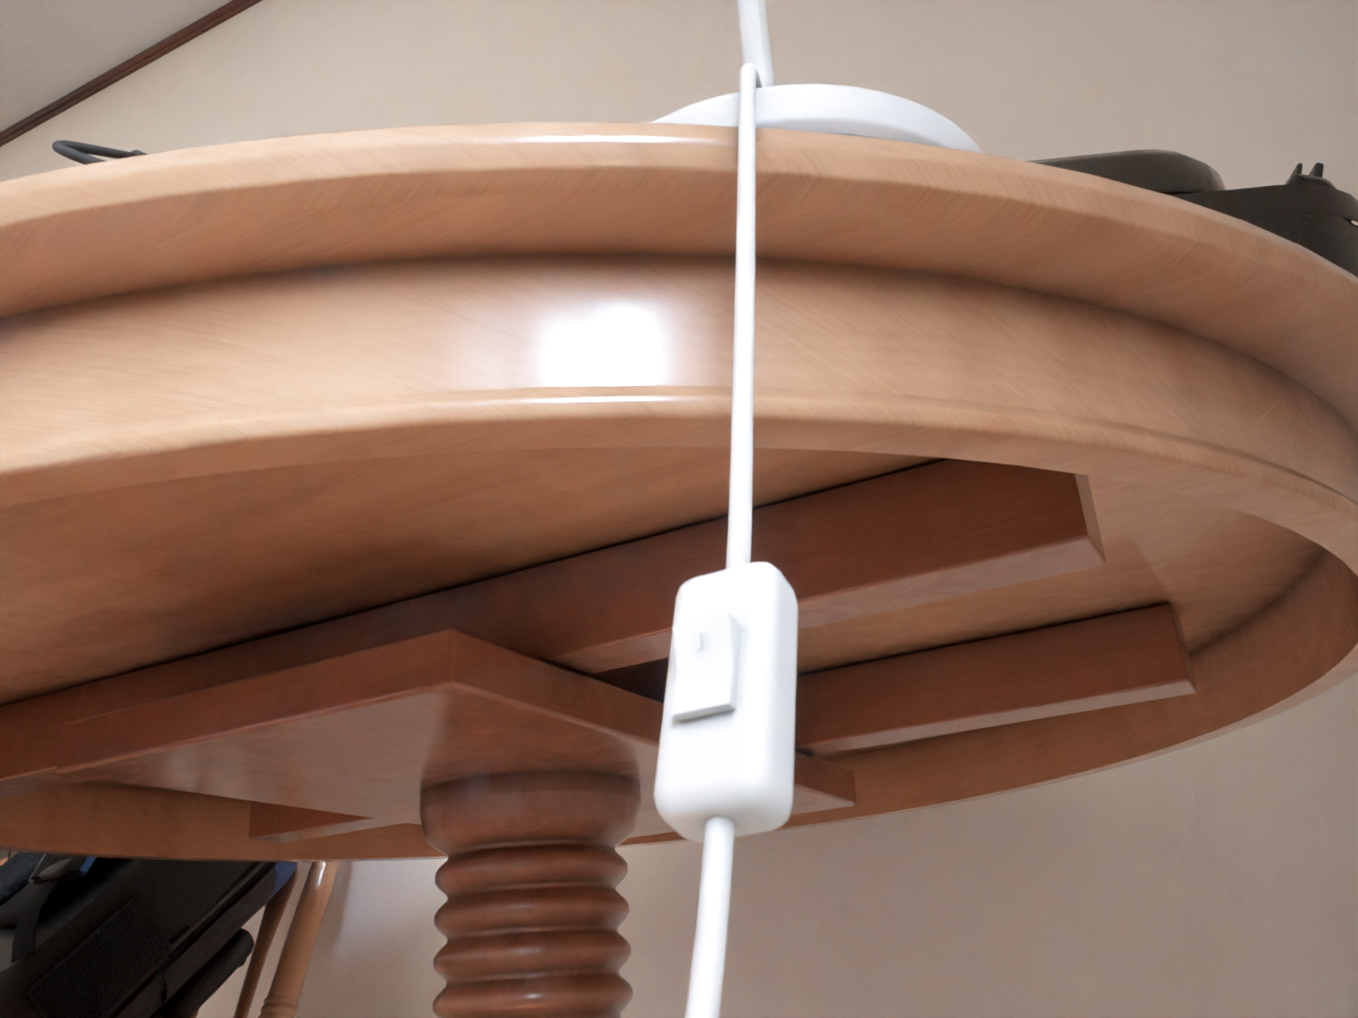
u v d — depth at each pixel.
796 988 1.265
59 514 0.556
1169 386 0.446
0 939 1.185
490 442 0.378
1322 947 1.057
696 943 0.202
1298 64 1.337
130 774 0.687
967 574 0.551
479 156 0.358
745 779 0.213
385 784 0.764
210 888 1.277
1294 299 0.453
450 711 0.600
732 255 0.401
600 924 0.762
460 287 0.386
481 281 0.388
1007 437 0.400
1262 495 0.465
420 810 0.796
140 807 1.141
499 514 0.590
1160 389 0.443
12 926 1.193
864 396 0.387
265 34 2.390
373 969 1.528
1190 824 1.138
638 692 0.933
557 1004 0.718
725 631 0.231
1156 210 0.410
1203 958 1.097
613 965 0.761
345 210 0.365
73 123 2.649
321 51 2.275
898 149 0.379
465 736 0.654
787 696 0.231
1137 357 0.444
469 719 0.619
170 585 0.650
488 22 2.060
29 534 0.575
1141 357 0.445
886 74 1.609
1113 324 0.445
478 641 0.582
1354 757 1.092
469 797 0.758
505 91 1.977
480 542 0.623
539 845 0.759
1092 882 1.162
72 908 1.185
